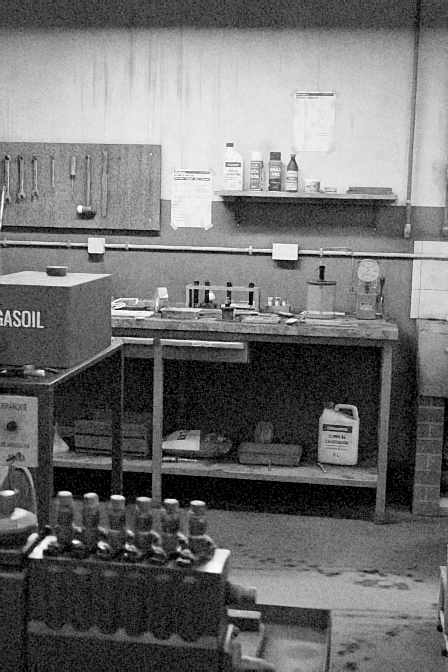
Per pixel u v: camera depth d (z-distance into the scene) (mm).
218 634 1205
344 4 4790
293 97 4885
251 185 4840
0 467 2865
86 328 2739
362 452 4919
